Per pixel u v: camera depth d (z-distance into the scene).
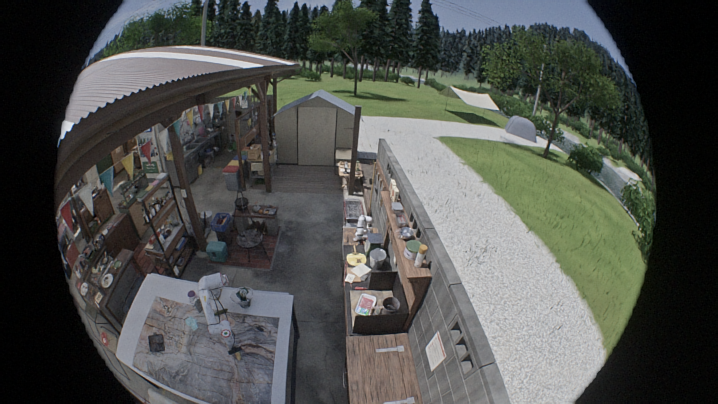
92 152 0.740
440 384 1.289
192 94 1.607
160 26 11.679
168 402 0.928
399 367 1.767
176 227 3.123
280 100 17.004
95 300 1.466
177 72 1.501
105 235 2.524
